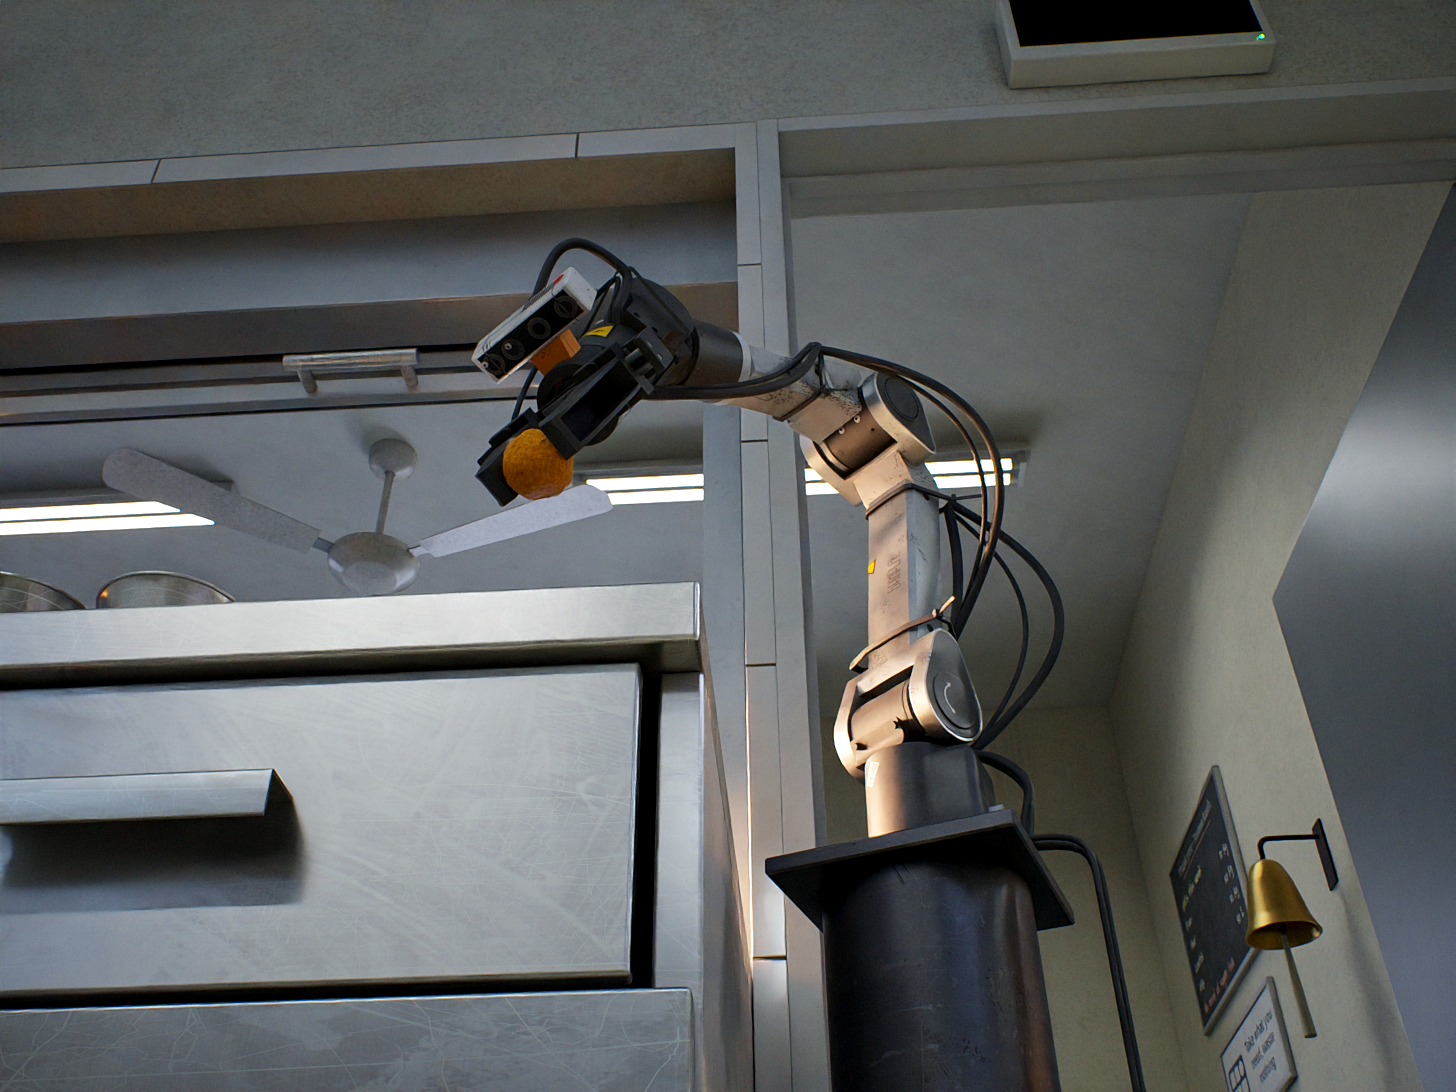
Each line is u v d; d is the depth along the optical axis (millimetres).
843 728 1021
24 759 733
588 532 4065
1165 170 1963
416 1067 617
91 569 4185
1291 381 2947
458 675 748
